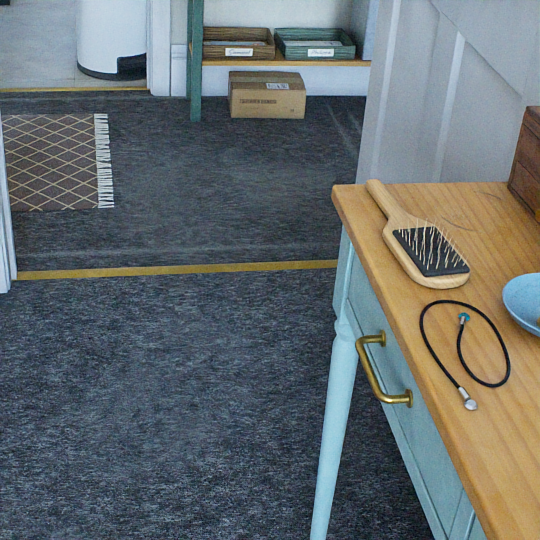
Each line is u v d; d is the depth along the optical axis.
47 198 2.487
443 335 0.812
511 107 1.233
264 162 2.776
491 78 1.305
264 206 2.539
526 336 0.819
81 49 3.293
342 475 1.678
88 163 2.684
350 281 1.061
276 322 2.075
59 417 1.757
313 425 1.790
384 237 0.941
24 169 2.624
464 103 1.402
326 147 2.900
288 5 3.086
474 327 0.826
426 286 0.876
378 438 1.770
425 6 1.597
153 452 1.696
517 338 0.816
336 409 1.192
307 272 2.264
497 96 1.278
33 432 1.716
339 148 2.900
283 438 1.753
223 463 1.684
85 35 3.240
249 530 1.551
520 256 0.940
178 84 3.157
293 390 1.876
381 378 0.956
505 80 1.236
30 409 1.770
